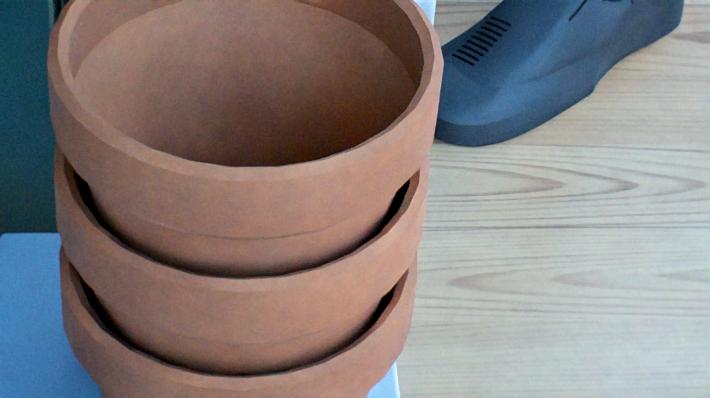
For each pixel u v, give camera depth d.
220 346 0.348
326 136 0.386
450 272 0.830
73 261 0.352
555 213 0.869
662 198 0.884
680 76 0.967
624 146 0.915
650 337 0.807
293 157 0.393
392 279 0.352
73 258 0.351
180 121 0.385
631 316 0.816
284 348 0.351
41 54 0.522
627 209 0.876
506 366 0.785
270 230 0.321
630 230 0.864
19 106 0.534
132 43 0.368
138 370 0.352
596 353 0.796
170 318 0.338
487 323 0.806
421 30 0.352
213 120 0.389
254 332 0.338
